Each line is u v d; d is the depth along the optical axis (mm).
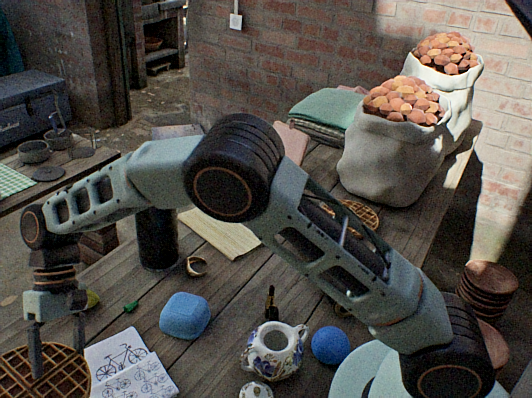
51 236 699
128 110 4095
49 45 3813
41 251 698
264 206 517
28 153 1951
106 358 866
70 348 755
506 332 2319
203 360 887
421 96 1311
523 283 2592
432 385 610
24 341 894
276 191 513
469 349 587
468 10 2136
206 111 3243
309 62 2665
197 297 969
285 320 989
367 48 2458
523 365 2152
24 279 2388
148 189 562
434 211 1402
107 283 1044
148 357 860
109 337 918
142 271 1085
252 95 2976
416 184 1383
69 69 3819
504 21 2080
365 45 2453
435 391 616
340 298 587
